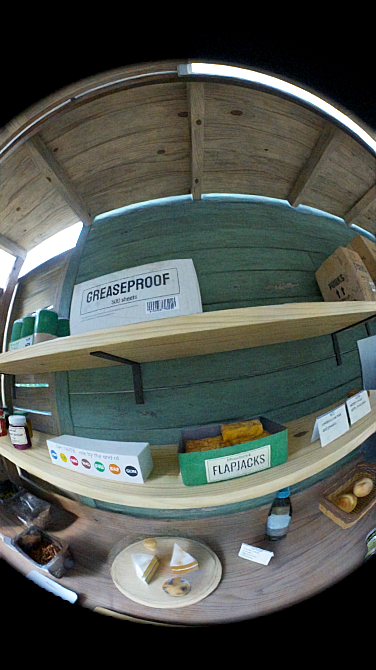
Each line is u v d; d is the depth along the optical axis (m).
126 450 0.253
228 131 0.249
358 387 0.406
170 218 0.620
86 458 0.233
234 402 0.441
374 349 0.418
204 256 0.553
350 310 0.221
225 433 0.295
